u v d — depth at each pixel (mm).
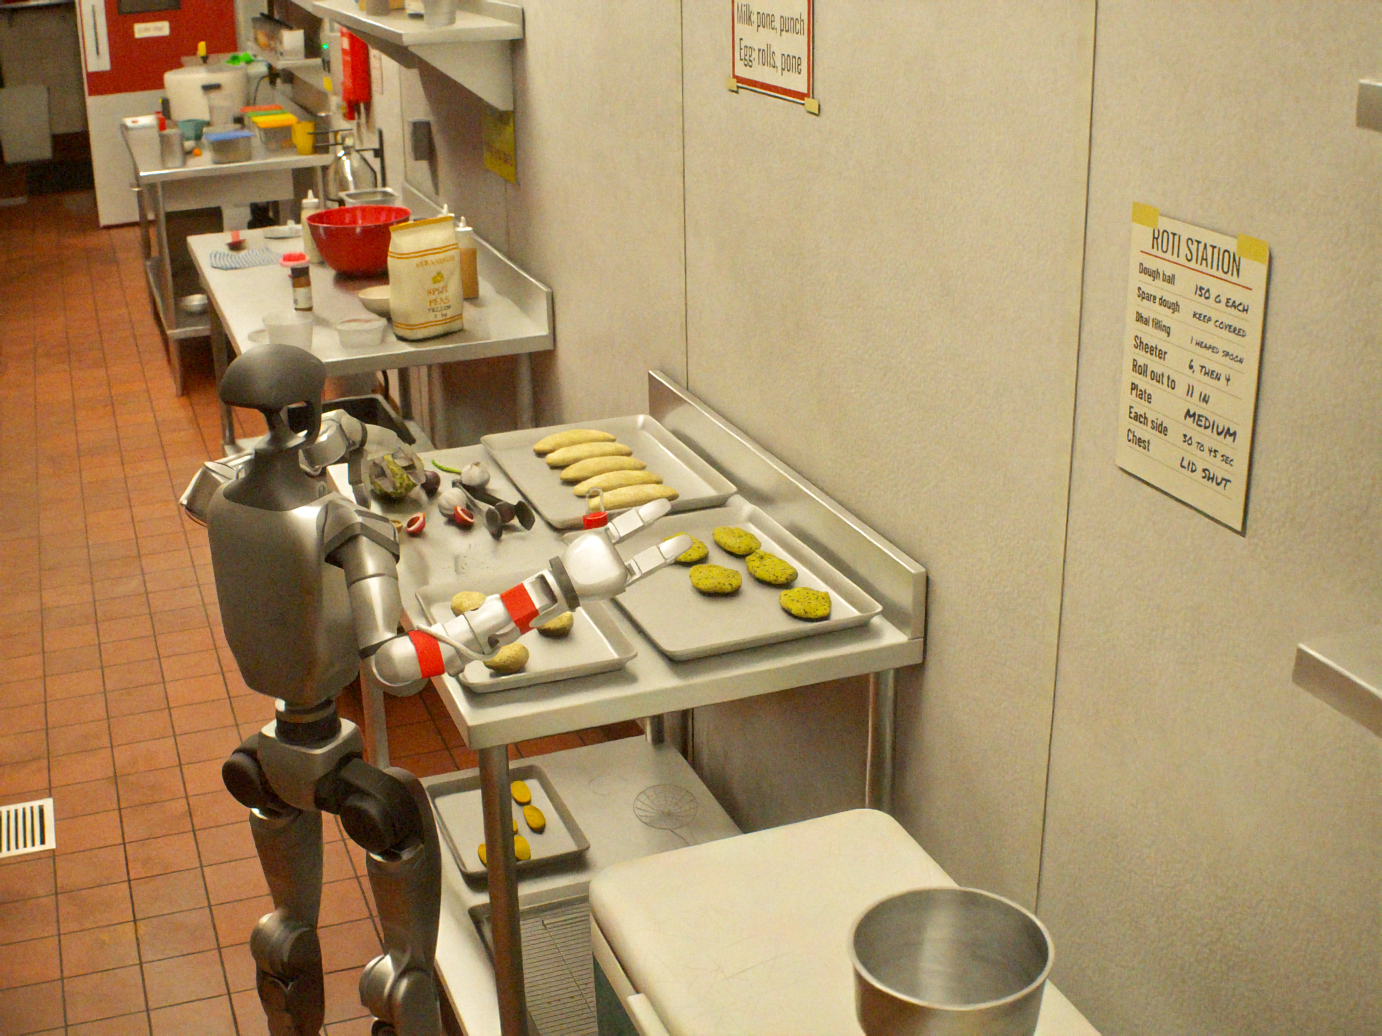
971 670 2181
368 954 3120
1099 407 1817
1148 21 1627
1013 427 1995
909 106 2116
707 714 3202
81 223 10081
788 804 2869
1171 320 1664
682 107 2863
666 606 2397
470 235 4099
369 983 2428
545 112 3649
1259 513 1583
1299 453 1516
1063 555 1926
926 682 2310
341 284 4330
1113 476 1811
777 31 2448
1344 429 1453
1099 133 1738
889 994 1044
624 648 2238
